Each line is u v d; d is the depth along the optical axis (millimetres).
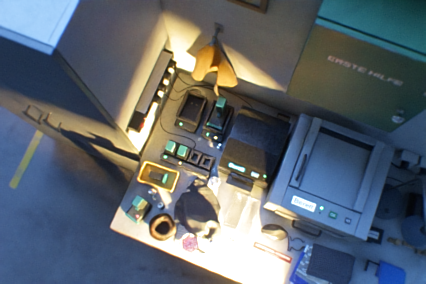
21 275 2717
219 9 1384
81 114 1521
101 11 1096
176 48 1813
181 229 1892
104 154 2506
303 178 1719
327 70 1159
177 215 1890
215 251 1876
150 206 1882
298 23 1286
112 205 2814
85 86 1174
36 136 2913
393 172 2116
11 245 2757
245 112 1816
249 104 1995
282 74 1656
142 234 1891
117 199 2823
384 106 1230
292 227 1843
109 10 1137
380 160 1736
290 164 1731
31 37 952
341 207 1694
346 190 1709
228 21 1434
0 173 2858
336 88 1239
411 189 2098
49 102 1542
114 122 1502
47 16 963
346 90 1227
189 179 1944
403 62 986
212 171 1949
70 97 1310
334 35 991
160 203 1882
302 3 1186
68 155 2886
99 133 1788
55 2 971
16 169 2865
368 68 1069
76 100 1318
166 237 1844
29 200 2820
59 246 2757
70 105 1438
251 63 1670
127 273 2722
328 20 980
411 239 1704
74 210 2807
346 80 1171
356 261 2023
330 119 1897
